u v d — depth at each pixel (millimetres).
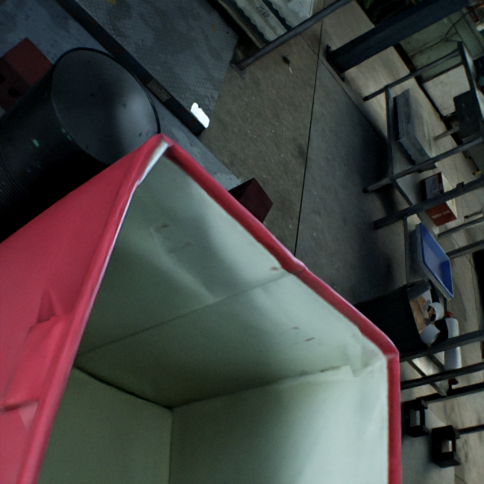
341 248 3050
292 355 451
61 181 387
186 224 341
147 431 533
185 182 316
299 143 3089
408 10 3653
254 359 464
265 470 446
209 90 2383
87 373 524
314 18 2553
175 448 535
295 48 3547
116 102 446
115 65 419
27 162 381
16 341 247
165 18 2308
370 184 3729
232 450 483
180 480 505
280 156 2862
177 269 376
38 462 177
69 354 203
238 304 399
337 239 3049
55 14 665
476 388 2858
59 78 419
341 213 3204
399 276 3584
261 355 456
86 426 489
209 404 539
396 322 2263
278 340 434
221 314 411
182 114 2230
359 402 427
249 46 2980
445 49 5605
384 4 5349
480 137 3105
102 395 522
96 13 1956
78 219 284
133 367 501
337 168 3382
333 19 4438
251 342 440
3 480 182
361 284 3096
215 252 357
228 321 419
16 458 185
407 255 3117
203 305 404
